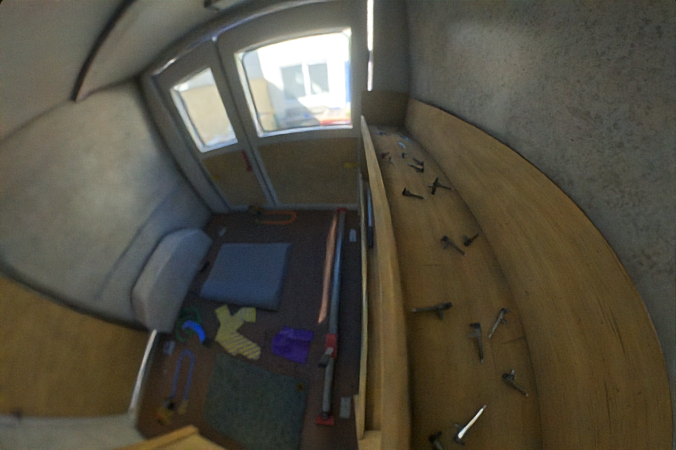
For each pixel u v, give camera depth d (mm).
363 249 538
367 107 571
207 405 357
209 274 867
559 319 70
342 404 441
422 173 342
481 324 132
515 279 143
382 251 190
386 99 533
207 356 542
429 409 88
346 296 771
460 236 218
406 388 81
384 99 534
